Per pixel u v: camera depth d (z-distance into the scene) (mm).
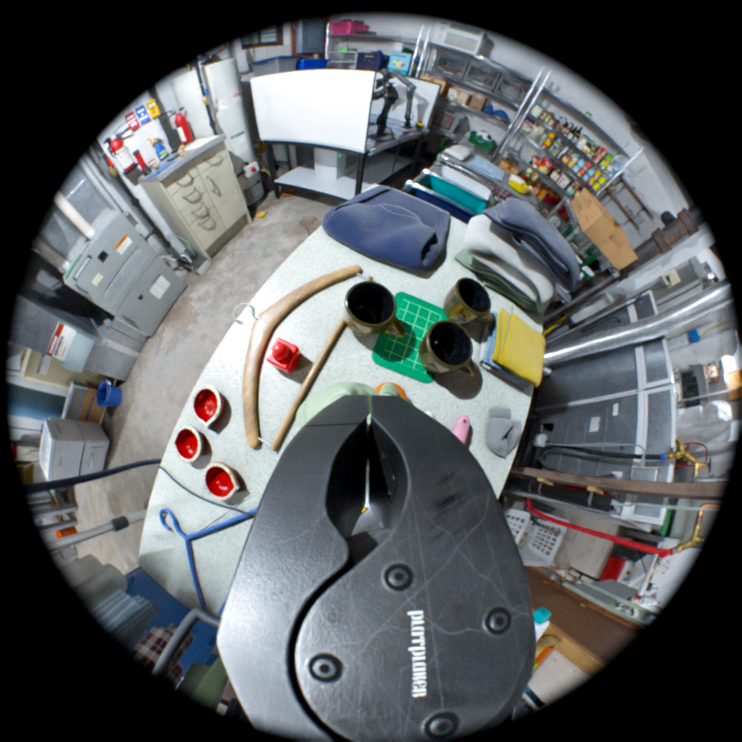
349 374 390
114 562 599
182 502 286
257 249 1430
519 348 388
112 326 774
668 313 377
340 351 397
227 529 293
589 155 720
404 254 424
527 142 1205
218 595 244
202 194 856
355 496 94
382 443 78
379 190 509
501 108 957
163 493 280
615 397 727
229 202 1111
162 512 261
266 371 370
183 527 273
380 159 1640
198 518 286
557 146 912
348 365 393
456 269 484
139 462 528
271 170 1258
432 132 1672
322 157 1227
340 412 86
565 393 1145
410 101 878
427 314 436
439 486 50
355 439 77
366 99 566
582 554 1207
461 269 487
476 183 830
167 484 287
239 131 755
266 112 680
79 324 530
